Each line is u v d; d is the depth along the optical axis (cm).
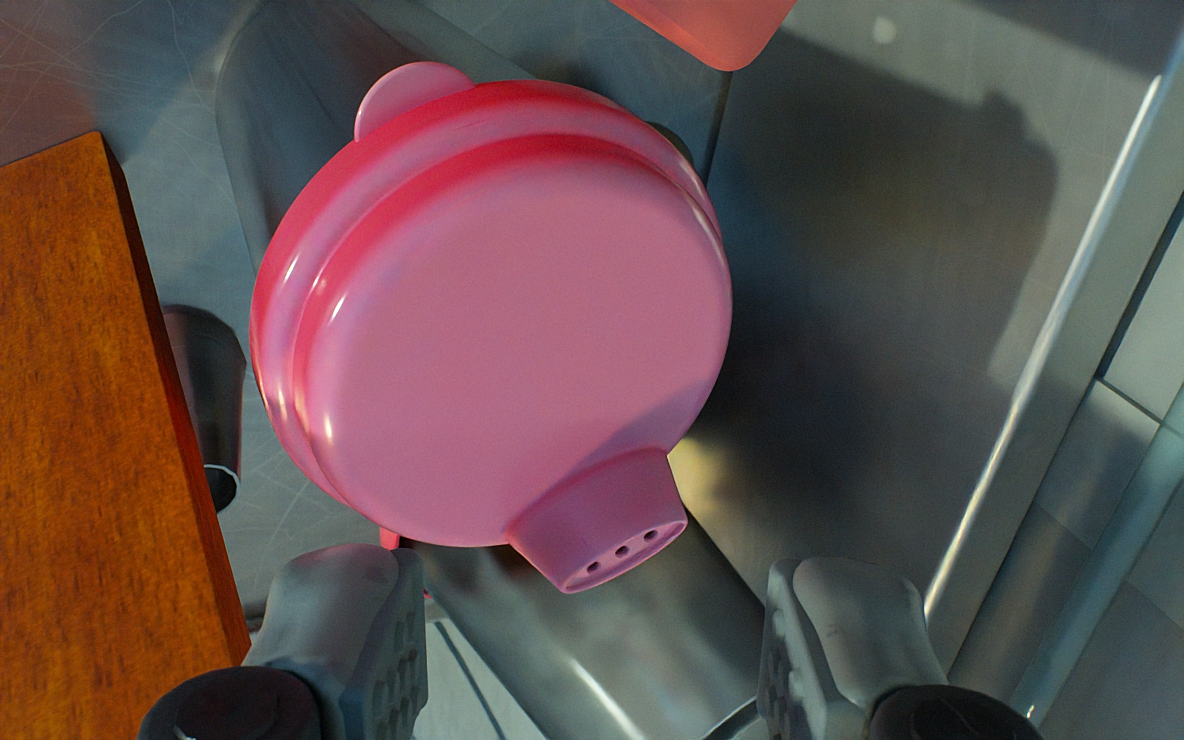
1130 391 21.2
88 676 11.7
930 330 22.9
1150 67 17.8
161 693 11.3
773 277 27.6
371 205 14.5
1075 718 23.2
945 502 23.0
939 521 23.2
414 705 10.1
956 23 21.3
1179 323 20.1
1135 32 17.9
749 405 29.2
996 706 8.1
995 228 21.0
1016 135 20.3
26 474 14.5
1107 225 19.0
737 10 12.5
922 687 8.3
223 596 12.5
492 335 15.2
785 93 26.4
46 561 13.1
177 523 13.2
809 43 25.4
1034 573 23.8
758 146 27.6
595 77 26.8
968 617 24.9
